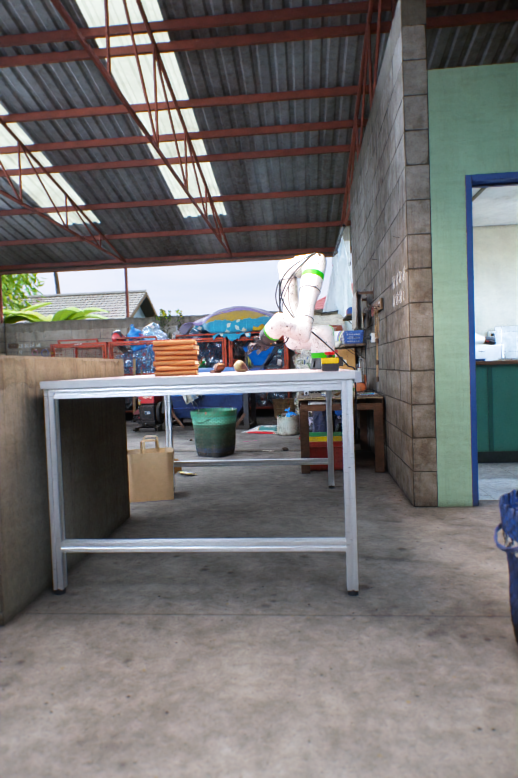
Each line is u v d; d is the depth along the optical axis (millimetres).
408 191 3245
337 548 2076
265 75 5961
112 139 7016
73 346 9746
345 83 6107
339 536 2800
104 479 2927
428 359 3272
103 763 1237
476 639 1724
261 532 2915
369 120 4773
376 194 4499
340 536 2800
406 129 3232
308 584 2203
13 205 8736
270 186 8339
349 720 1355
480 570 2284
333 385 2064
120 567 2470
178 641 1779
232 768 1207
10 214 8858
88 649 1748
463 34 5445
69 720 1394
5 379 1991
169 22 5196
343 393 2052
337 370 2126
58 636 1842
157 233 9771
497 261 6644
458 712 1370
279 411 8938
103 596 2157
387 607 1971
